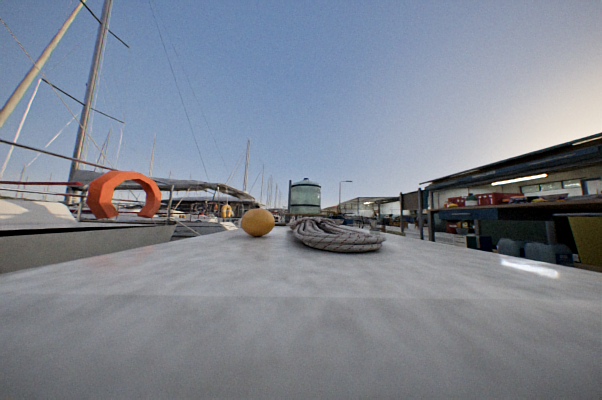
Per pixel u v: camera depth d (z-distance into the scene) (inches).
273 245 9.35
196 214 255.81
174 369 2.03
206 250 7.66
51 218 47.85
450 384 2.00
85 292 3.40
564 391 1.98
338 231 11.83
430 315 2.97
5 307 2.92
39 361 2.05
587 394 1.97
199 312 2.91
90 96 229.15
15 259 29.77
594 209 41.41
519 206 40.35
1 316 2.72
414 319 2.86
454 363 2.14
